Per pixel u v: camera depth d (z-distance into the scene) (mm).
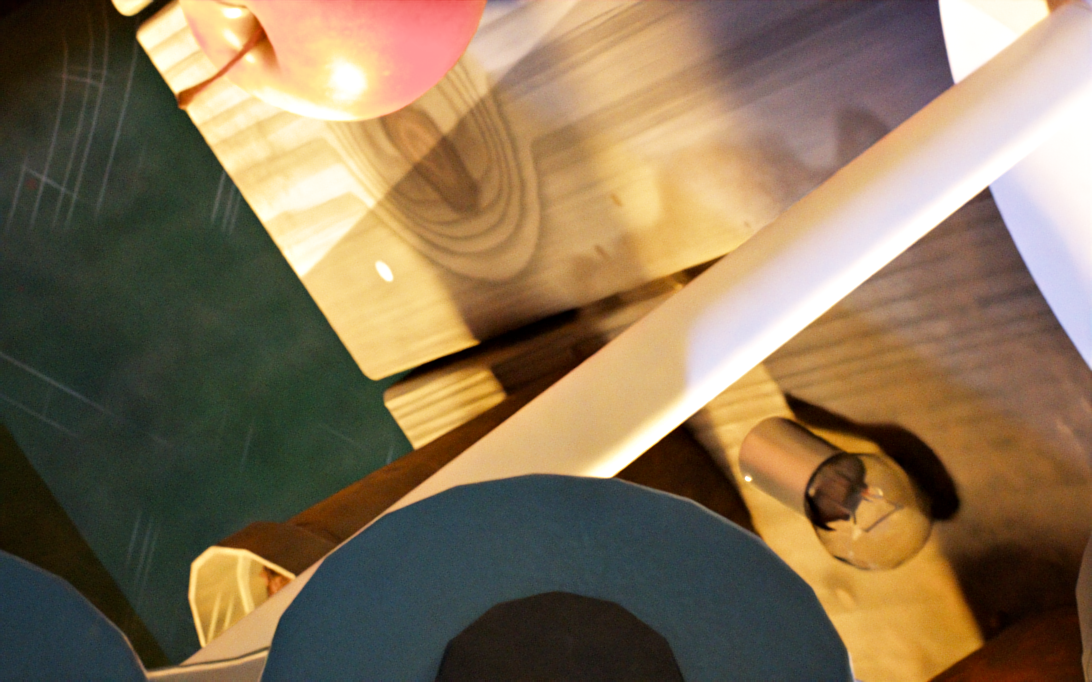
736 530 112
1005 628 596
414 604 110
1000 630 598
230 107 727
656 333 406
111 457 880
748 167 572
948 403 567
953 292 544
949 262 540
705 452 647
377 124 675
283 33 560
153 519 882
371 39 558
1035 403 545
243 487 896
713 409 635
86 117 898
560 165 625
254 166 736
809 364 596
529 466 393
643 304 634
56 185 889
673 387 403
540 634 108
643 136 594
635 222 615
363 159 690
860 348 579
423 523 112
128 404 886
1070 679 551
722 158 577
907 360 569
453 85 639
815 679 108
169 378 893
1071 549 563
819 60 535
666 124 585
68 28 913
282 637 109
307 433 909
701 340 406
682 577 111
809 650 109
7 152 885
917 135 429
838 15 523
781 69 546
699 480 644
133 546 878
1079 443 541
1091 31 442
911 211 424
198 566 647
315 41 558
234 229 912
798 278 414
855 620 640
